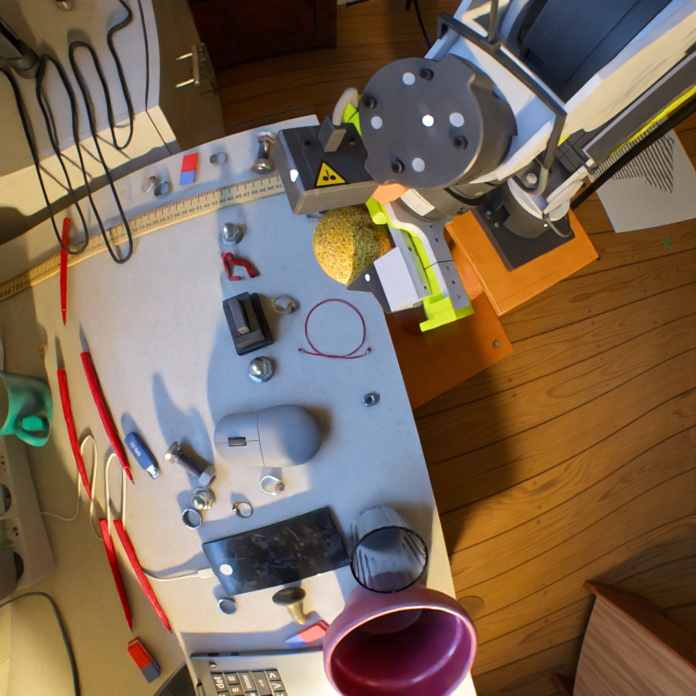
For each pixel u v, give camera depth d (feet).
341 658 0.919
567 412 3.712
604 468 3.608
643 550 3.438
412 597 0.876
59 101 1.253
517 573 3.452
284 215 1.419
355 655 0.993
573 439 3.666
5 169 1.201
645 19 0.325
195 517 1.264
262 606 1.214
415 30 4.562
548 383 3.755
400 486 1.284
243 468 1.291
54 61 1.268
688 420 3.672
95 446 1.286
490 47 0.338
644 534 3.467
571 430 3.681
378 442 1.305
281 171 0.592
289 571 1.212
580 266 1.553
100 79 1.252
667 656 2.470
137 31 1.313
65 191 1.467
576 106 0.337
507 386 3.752
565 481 3.600
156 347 1.349
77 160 1.308
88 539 1.234
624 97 0.406
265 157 1.400
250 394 1.327
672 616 3.331
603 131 0.832
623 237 4.030
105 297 1.377
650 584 3.379
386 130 0.472
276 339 1.353
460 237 1.562
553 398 3.732
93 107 1.243
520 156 0.438
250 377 1.335
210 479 1.218
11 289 1.373
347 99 0.440
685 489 3.542
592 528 3.501
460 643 0.897
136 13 1.329
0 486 1.109
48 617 1.176
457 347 3.765
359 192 0.590
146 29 1.323
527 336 3.824
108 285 1.384
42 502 1.250
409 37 4.525
